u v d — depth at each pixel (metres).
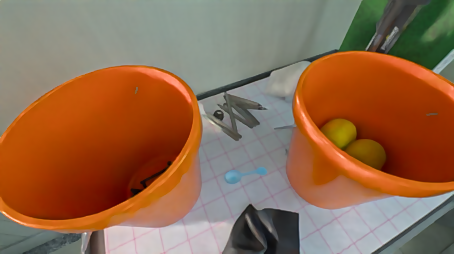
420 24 0.442
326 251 0.407
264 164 0.524
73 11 0.376
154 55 0.511
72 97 0.326
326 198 0.374
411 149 0.363
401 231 0.429
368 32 0.552
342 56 0.358
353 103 0.436
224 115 0.625
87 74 0.325
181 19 0.474
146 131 0.458
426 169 0.314
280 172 0.511
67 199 0.299
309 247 0.412
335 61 0.363
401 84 0.361
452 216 1.038
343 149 0.438
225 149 0.553
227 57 0.619
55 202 0.271
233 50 0.609
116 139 0.424
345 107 0.450
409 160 0.361
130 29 0.442
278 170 0.514
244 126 0.600
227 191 0.483
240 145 0.560
